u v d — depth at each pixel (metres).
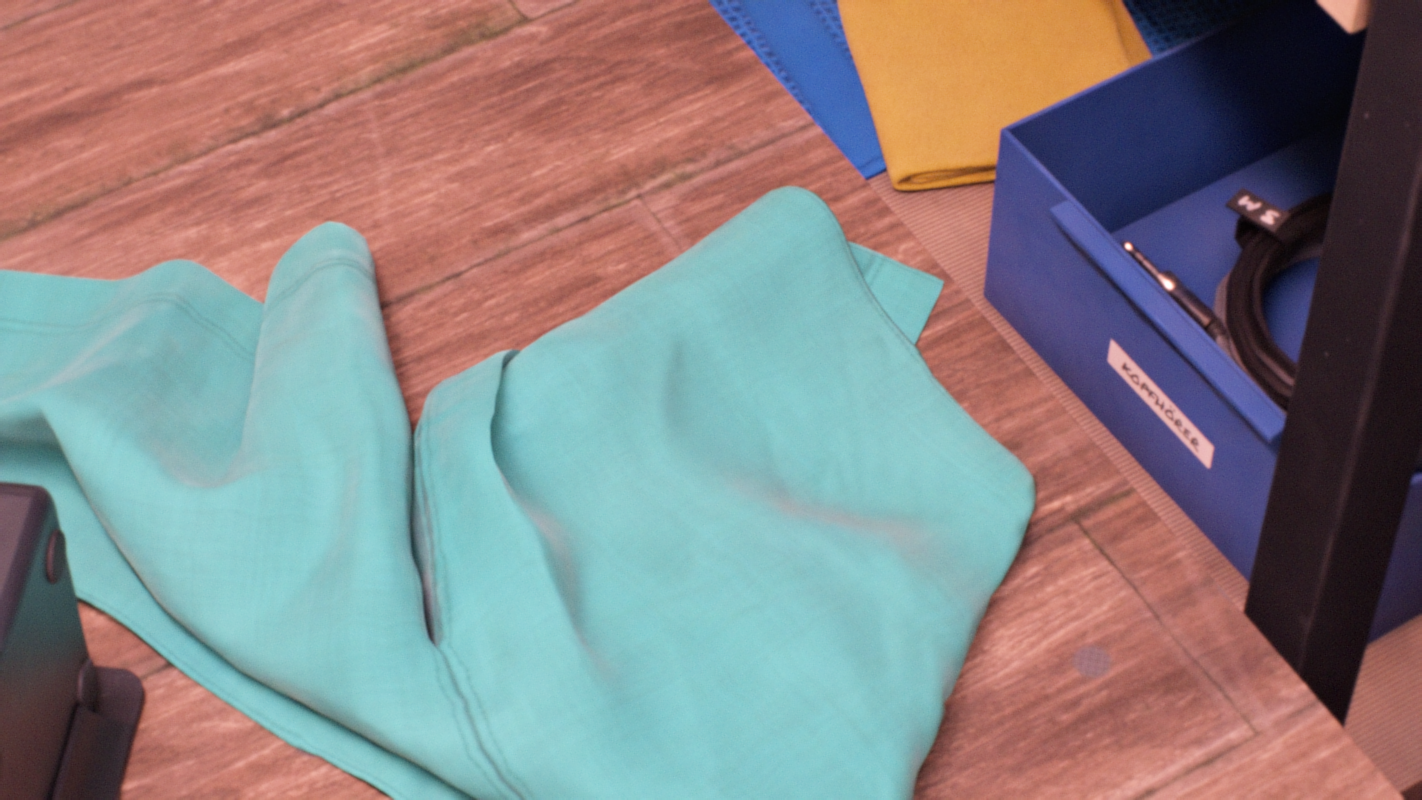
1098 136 1.634
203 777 0.876
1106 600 0.916
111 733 0.875
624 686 0.860
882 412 0.955
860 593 0.889
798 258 0.972
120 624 0.909
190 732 0.886
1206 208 1.714
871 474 0.938
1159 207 1.711
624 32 1.066
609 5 1.074
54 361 0.965
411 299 0.989
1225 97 1.677
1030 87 1.754
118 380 0.921
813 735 0.852
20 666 0.802
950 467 0.938
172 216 1.012
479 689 0.866
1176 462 1.569
